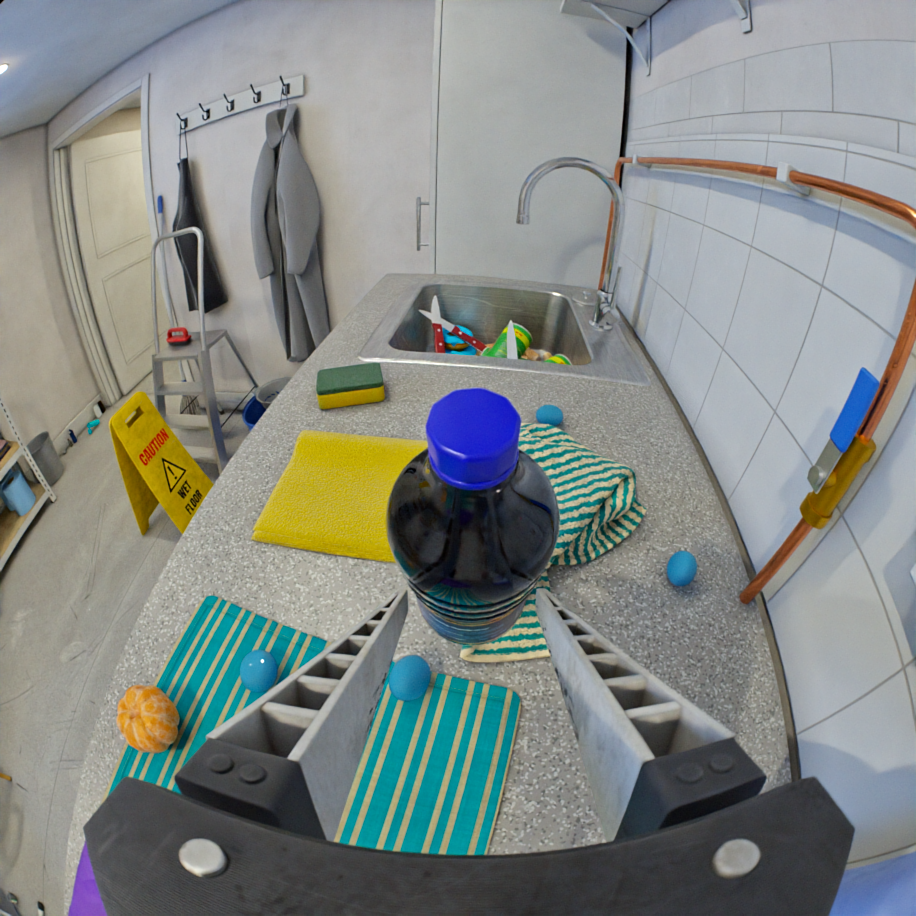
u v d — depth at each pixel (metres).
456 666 0.298
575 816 0.202
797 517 0.297
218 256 1.544
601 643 0.101
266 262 1.403
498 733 0.254
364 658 0.094
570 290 1.021
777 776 0.190
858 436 0.193
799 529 0.260
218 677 0.265
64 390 1.780
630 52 0.584
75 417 1.920
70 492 1.566
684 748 0.057
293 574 0.354
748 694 0.258
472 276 1.069
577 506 0.377
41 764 0.524
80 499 1.537
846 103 0.112
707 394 0.504
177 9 0.459
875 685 0.144
